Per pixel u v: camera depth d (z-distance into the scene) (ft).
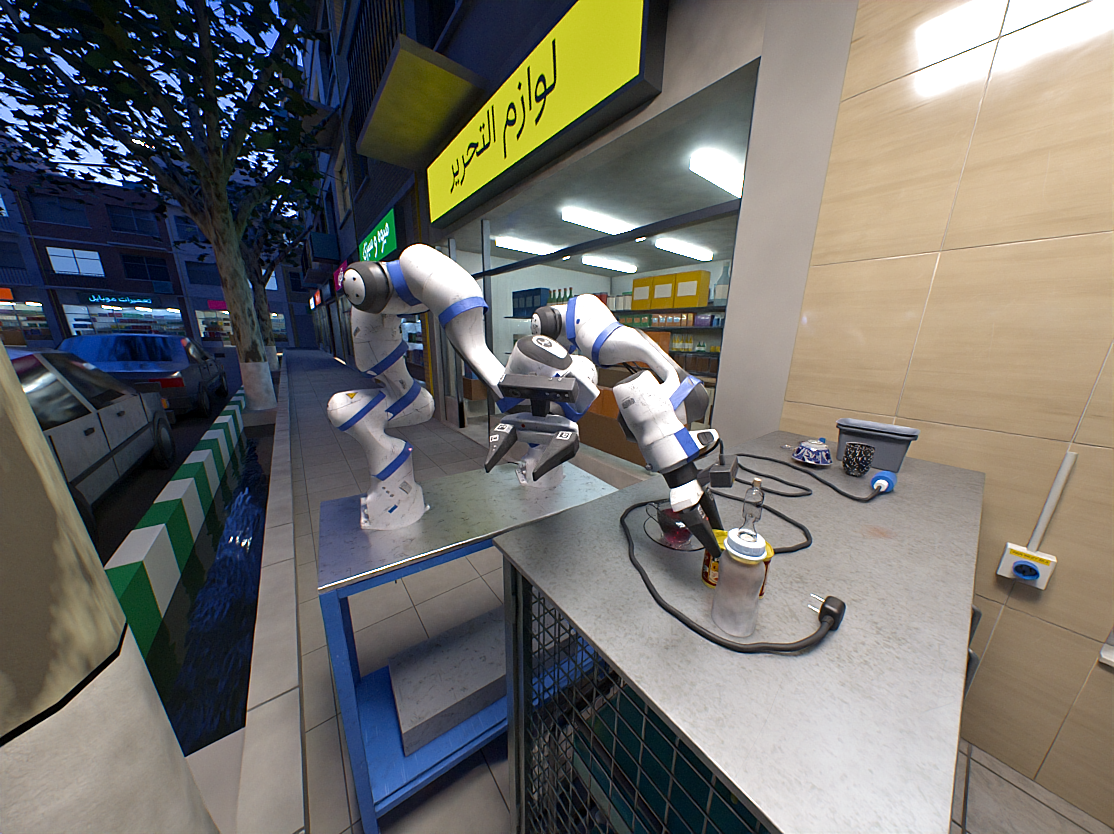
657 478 3.381
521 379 1.708
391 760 3.389
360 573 2.541
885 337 4.387
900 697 1.346
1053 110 3.254
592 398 1.823
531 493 3.889
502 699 3.980
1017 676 3.918
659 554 2.196
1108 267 3.149
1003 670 3.995
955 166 3.758
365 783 2.927
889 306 4.318
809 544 2.314
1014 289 3.567
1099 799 3.595
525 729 2.632
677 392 2.149
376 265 2.253
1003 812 3.665
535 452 3.998
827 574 2.048
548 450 1.575
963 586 1.975
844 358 4.741
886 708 1.304
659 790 1.548
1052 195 3.321
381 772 3.295
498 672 3.954
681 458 1.852
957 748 1.181
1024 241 3.483
